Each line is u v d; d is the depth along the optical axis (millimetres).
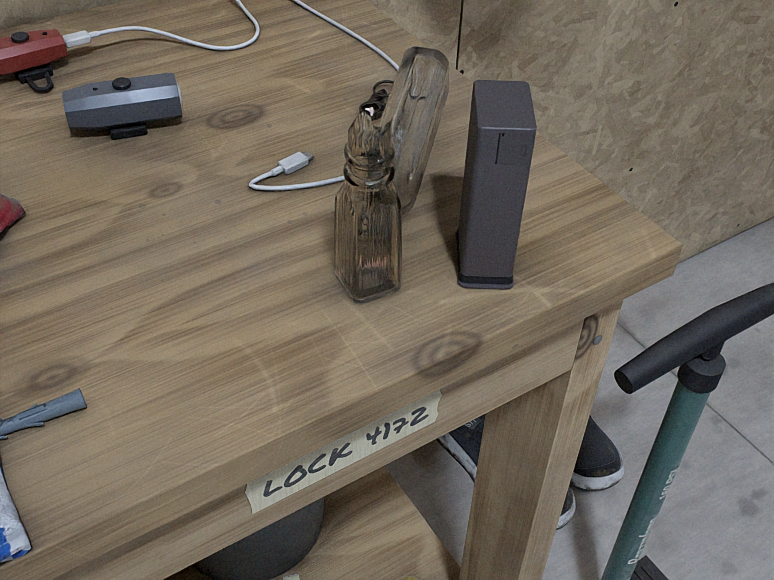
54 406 496
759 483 1505
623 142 1496
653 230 633
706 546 1418
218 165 676
